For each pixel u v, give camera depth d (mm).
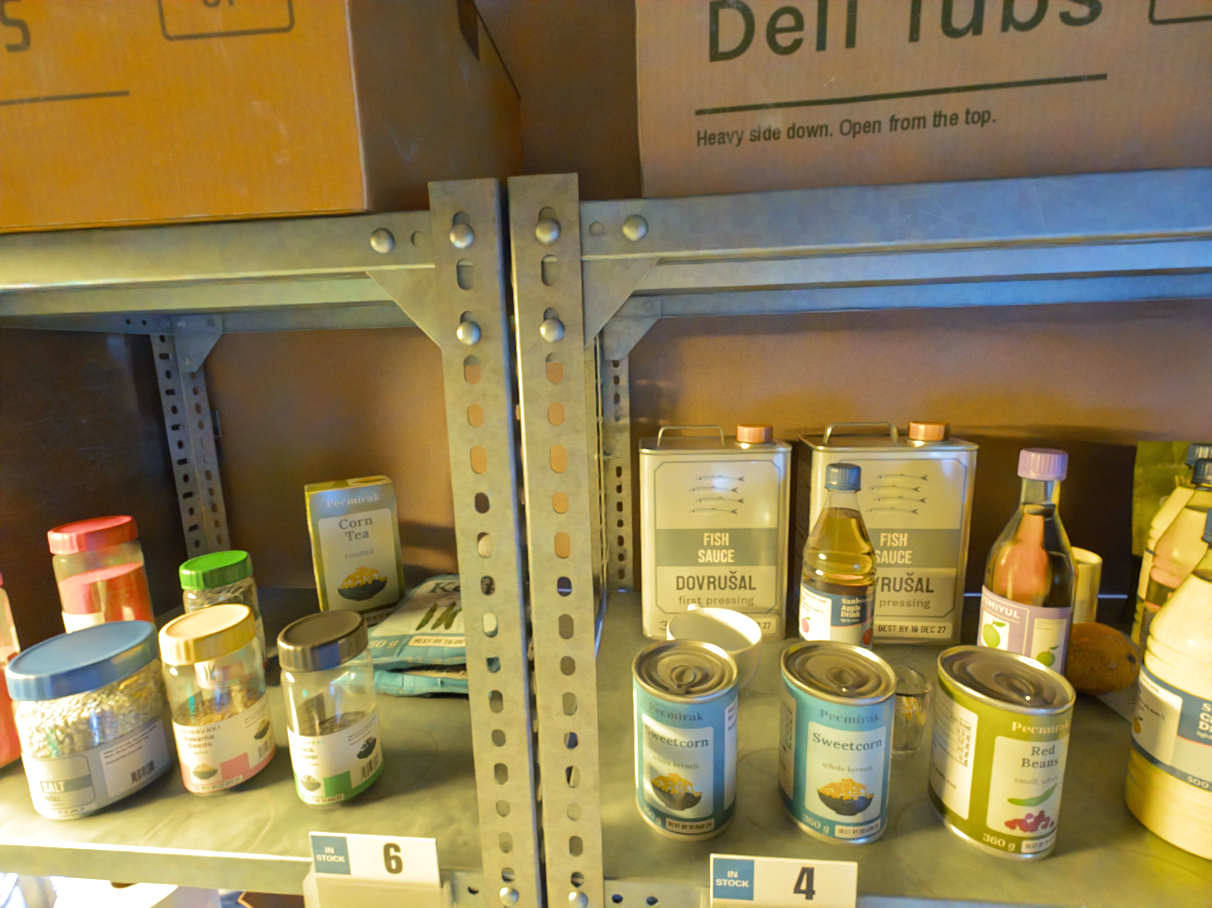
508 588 315
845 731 350
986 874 342
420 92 347
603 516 722
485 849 348
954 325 694
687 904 345
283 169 282
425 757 458
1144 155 306
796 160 329
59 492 639
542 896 356
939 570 593
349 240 290
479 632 321
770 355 721
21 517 601
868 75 316
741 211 270
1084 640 504
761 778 425
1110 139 306
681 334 727
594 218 277
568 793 335
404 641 551
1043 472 456
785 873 326
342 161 279
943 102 313
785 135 327
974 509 732
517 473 306
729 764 374
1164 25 294
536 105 693
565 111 691
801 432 735
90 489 674
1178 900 323
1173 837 356
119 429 711
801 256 441
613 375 723
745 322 717
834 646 415
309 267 295
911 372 709
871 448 577
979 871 344
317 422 796
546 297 284
